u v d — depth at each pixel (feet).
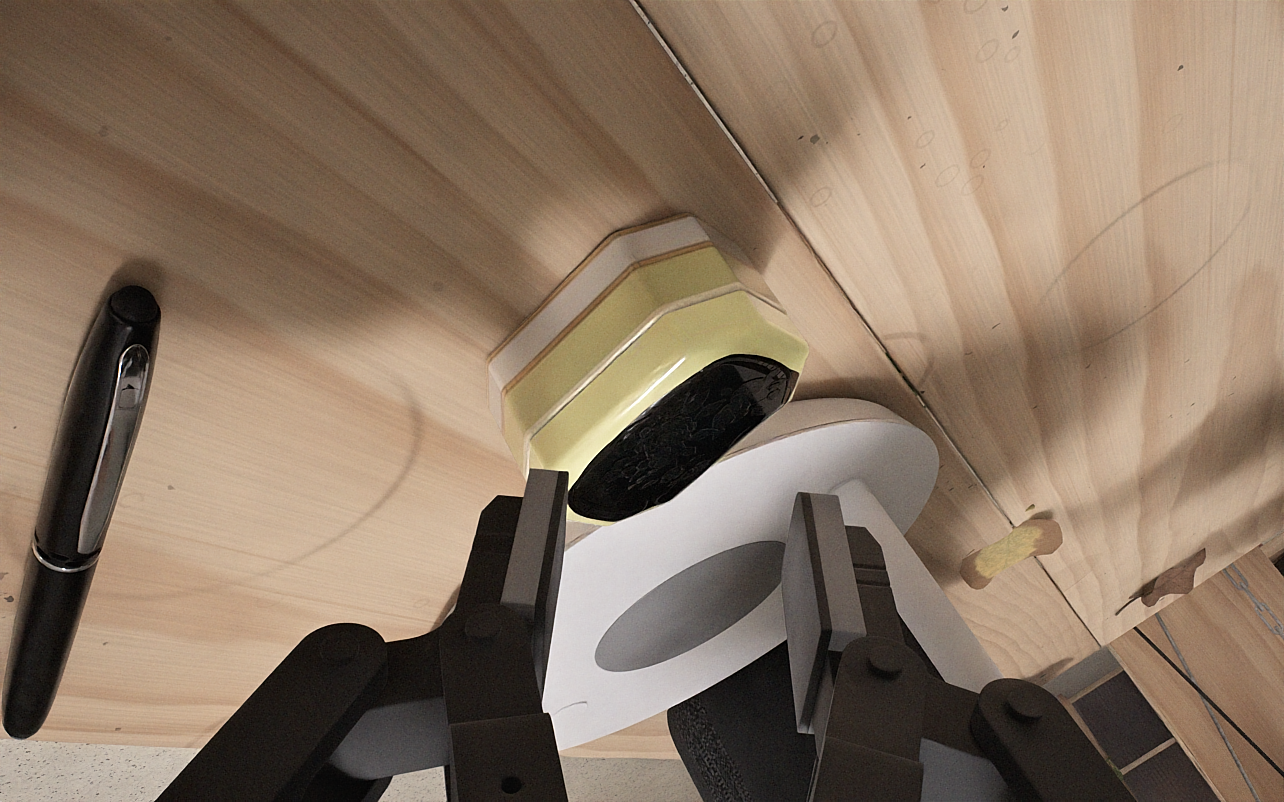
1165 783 28.146
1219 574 3.796
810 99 0.678
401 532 0.860
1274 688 3.625
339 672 0.462
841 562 0.561
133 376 0.534
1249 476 2.399
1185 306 1.310
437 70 0.529
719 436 0.738
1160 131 0.928
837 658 0.520
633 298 0.667
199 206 0.525
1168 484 2.055
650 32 0.577
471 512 0.888
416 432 0.761
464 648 0.480
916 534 1.536
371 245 0.600
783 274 0.825
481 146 0.581
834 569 0.555
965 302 1.013
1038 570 2.112
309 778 0.430
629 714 1.363
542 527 0.562
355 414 0.713
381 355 0.678
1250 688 3.657
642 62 0.588
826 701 0.517
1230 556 3.297
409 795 9.267
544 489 0.590
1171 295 1.257
